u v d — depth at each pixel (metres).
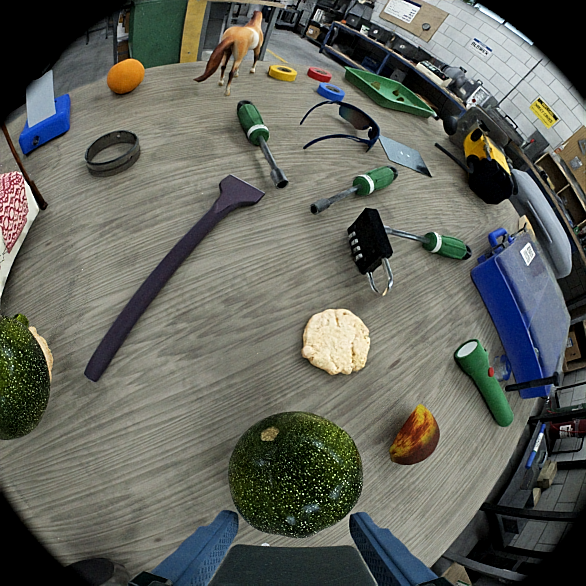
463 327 0.312
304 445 0.124
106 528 0.113
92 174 0.206
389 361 0.253
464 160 0.585
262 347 0.215
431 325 0.290
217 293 0.218
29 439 0.112
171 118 0.274
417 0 1.465
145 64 0.836
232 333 0.211
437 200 0.406
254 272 0.236
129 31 0.854
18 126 0.173
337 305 0.254
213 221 0.225
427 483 0.218
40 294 0.155
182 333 0.197
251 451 0.126
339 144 0.362
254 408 0.196
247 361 0.207
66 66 1.196
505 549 0.820
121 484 0.136
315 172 0.315
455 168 0.519
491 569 0.526
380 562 0.068
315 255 0.266
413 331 0.277
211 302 0.214
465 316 0.322
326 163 0.330
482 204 0.501
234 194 0.244
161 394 0.175
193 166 0.256
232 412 0.189
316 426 0.139
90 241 0.189
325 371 0.227
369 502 0.194
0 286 0.122
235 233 0.244
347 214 0.304
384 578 0.059
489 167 0.424
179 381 0.183
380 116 0.477
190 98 0.302
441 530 0.201
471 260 0.379
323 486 0.111
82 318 0.168
